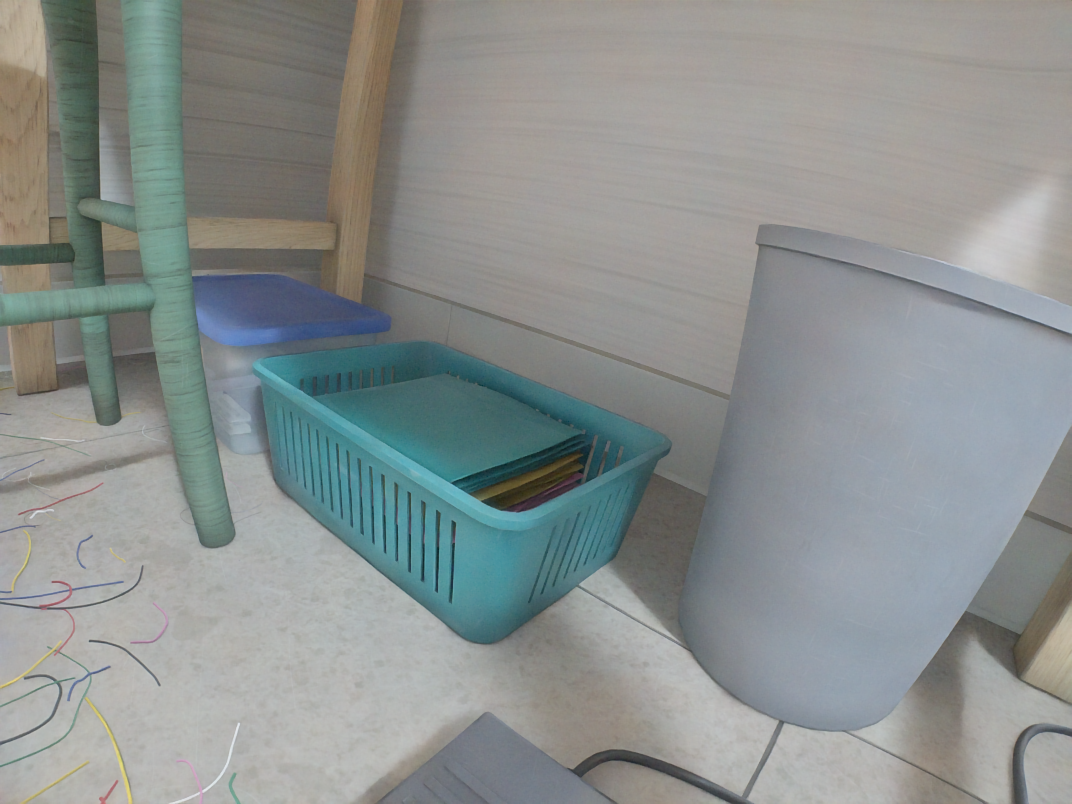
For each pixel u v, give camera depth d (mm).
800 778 264
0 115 412
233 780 213
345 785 228
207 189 713
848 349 246
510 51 677
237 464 487
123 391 578
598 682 325
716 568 338
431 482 307
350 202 785
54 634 256
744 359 327
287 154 791
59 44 326
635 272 628
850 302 242
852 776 265
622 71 589
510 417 459
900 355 228
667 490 601
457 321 803
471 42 713
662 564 462
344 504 391
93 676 241
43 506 355
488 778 206
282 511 434
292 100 760
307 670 291
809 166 490
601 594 411
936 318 214
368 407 424
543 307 715
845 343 247
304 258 883
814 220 498
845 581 265
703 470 608
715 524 345
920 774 265
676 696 321
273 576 359
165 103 265
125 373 627
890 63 419
